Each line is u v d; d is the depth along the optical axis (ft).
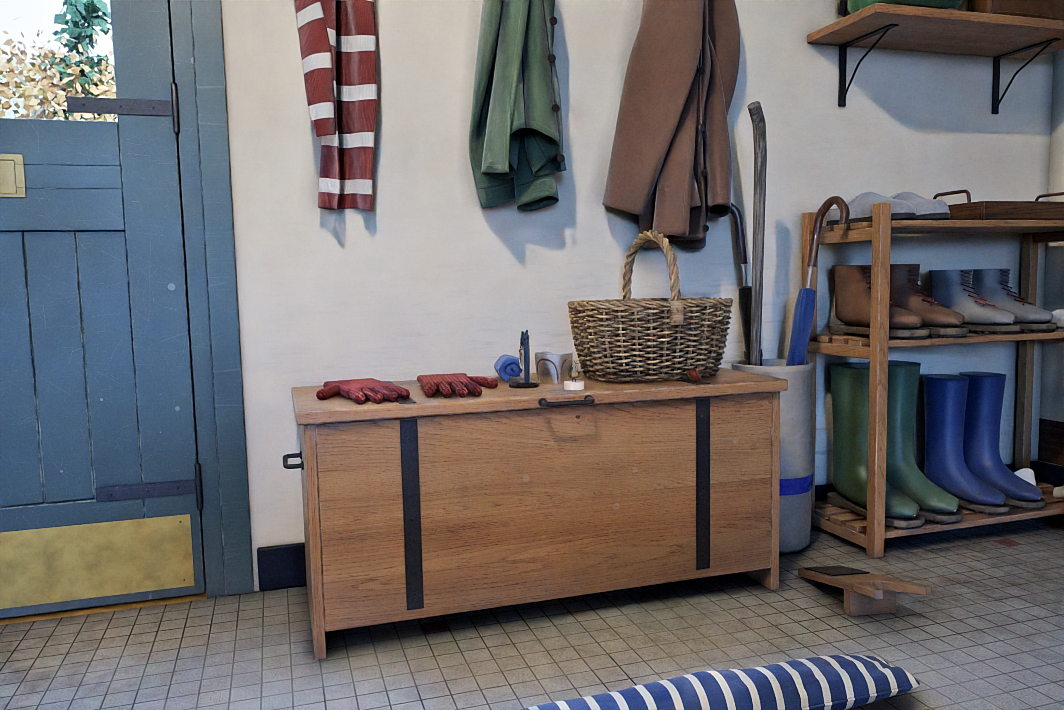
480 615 5.538
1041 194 7.467
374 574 4.991
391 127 6.079
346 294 6.085
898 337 6.437
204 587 5.967
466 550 5.153
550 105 5.853
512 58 5.719
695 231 6.427
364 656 4.966
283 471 6.058
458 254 6.312
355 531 4.933
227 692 4.562
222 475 5.895
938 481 7.357
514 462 5.199
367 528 4.954
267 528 6.059
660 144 6.174
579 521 5.369
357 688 4.576
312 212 5.963
